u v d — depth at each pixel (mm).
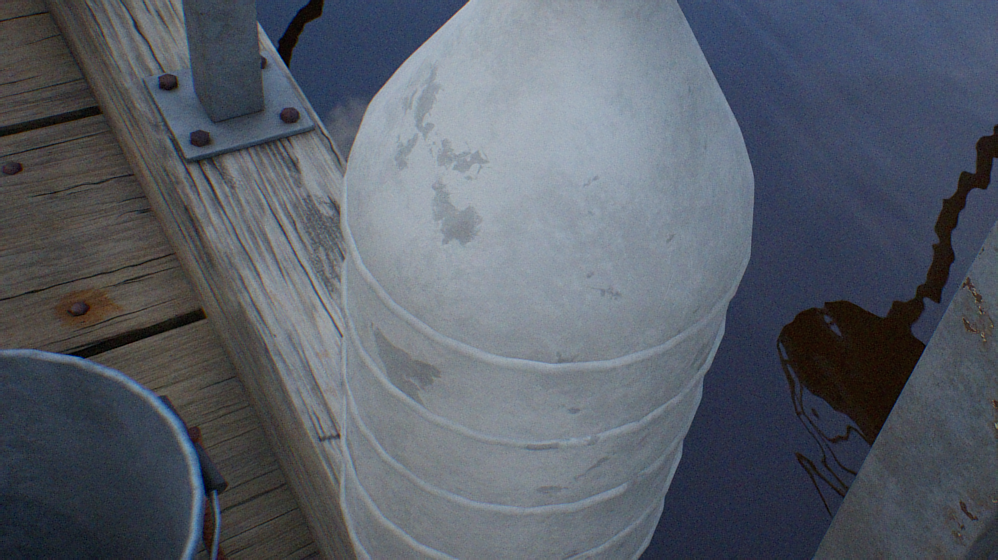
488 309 379
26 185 1346
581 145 364
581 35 355
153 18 1339
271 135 1251
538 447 424
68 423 968
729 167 409
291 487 1163
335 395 1079
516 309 378
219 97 1227
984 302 383
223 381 1235
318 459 1045
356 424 466
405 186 382
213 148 1225
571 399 409
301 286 1147
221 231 1171
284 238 1180
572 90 359
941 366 410
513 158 366
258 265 1154
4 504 1018
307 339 1111
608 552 512
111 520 1028
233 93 1233
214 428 1201
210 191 1200
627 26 359
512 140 364
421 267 381
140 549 1026
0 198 1329
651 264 385
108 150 1398
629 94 365
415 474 455
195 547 858
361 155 402
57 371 935
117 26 1320
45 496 1021
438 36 395
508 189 368
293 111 1268
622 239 377
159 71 1290
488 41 366
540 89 360
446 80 376
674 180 383
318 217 1204
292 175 1233
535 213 369
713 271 405
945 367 408
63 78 1454
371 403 450
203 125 1242
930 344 411
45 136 1394
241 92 1237
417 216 379
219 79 1211
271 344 1103
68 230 1319
